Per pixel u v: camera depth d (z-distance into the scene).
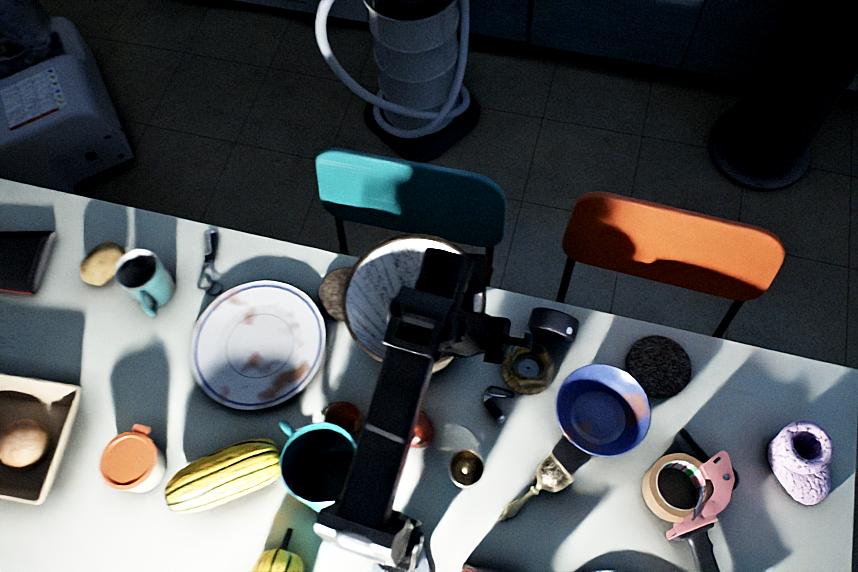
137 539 1.222
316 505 1.068
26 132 2.098
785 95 1.974
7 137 2.091
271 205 2.371
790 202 2.267
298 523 1.218
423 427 1.207
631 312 2.143
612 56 2.406
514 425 1.266
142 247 1.460
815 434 1.143
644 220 1.340
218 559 1.201
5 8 2.207
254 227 2.339
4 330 1.400
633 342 1.318
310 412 1.297
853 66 1.837
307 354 1.331
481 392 1.294
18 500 1.200
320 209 2.354
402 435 0.776
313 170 2.419
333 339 1.353
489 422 1.271
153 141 2.506
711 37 2.225
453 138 2.422
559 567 1.167
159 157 2.476
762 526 1.174
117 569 1.203
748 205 2.271
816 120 2.035
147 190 2.422
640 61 2.392
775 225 2.236
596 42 2.370
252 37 2.681
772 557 1.154
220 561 1.200
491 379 1.303
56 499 1.257
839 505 1.180
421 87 2.188
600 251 1.448
